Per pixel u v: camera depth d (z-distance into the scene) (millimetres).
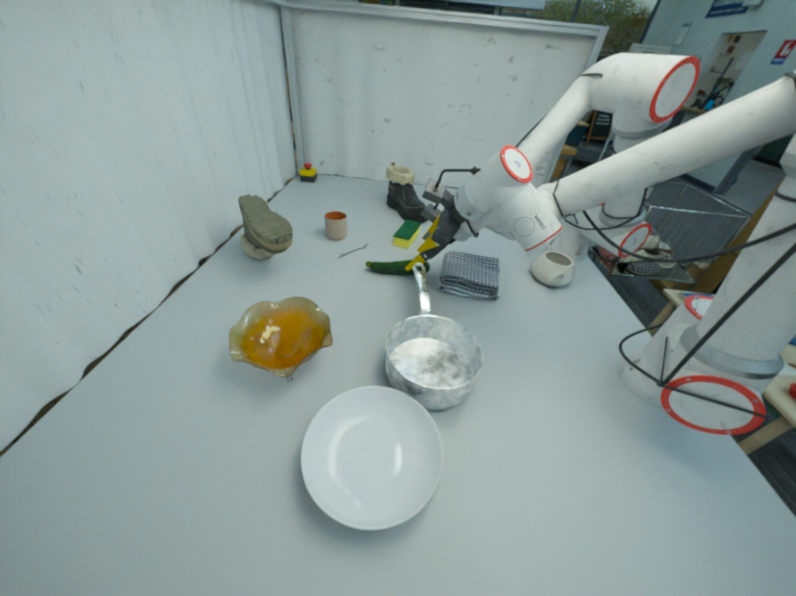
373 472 514
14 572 396
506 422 612
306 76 1420
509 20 1222
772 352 435
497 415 622
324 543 442
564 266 947
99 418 557
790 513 521
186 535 438
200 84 872
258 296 852
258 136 1221
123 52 643
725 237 3556
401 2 6250
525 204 574
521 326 838
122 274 686
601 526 485
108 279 658
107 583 394
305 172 1541
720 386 470
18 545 416
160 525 444
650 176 529
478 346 664
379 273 983
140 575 402
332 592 403
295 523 458
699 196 4726
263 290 874
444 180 1661
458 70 1365
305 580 410
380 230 1216
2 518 437
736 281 433
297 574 414
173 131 785
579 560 449
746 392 454
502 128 1491
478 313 866
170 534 437
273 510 469
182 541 432
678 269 1997
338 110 1502
